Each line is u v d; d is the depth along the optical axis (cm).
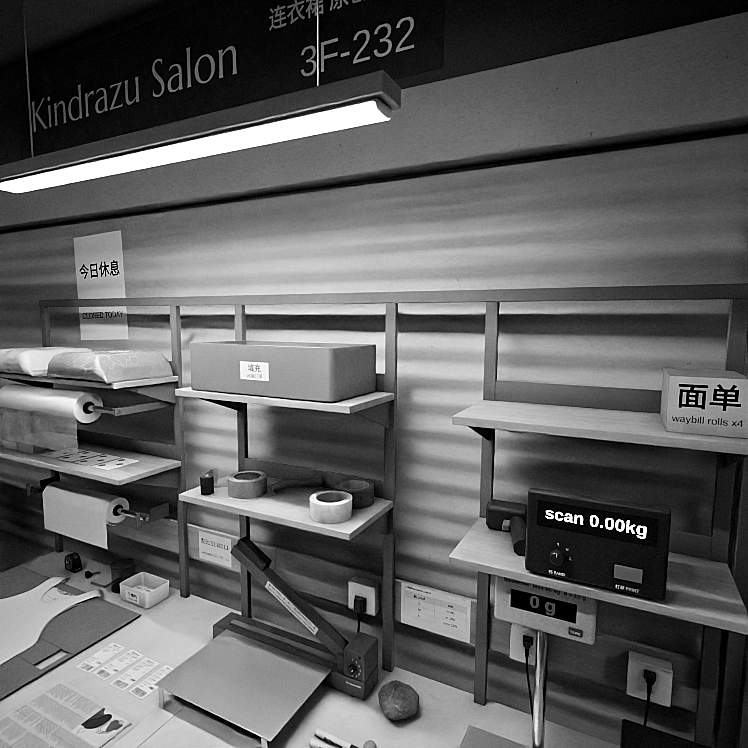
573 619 99.2
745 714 102.3
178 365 169.6
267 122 91.9
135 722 123.1
